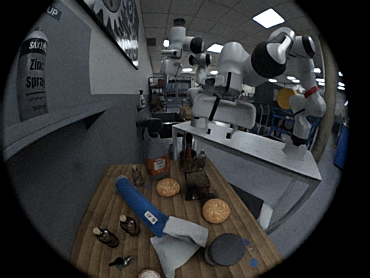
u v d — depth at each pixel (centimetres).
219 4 105.7
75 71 24.6
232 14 125.8
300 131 33.1
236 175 141.5
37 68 6.2
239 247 9.3
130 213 25.0
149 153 36.8
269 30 131.4
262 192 99.0
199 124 96.0
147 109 296.5
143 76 226.0
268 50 14.3
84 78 30.6
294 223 36.6
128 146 92.6
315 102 22.1
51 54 12.2
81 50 24.9
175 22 181.2
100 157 41.5
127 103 98.6
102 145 46.8
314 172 21.1
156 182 39.4
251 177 130.8
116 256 10.9
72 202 17.8
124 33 65.1
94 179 33.2
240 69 24.4
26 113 6.0
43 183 10.4
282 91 181.1
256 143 60.6
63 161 19.5
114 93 65.8
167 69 44.9
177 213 26.1
